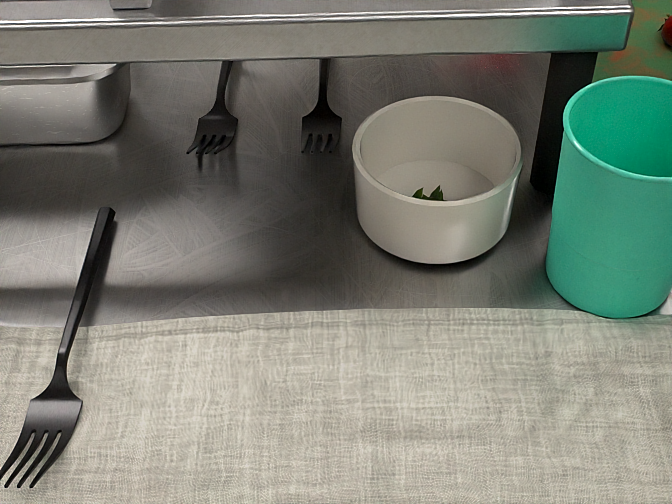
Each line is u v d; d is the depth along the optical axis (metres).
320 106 0.590
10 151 0.576
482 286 0.490
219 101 0.593
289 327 0.473
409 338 0.467
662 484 0.408
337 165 0.560
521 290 0.488
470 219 0.474
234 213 0.533
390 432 0.428
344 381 0.449
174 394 0.446
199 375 0.454
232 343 0.467
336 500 0.406
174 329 0.474
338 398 0.443
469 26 0.447
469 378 0.449
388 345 0.464
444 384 0.447
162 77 0.625
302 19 0.445
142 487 0.412
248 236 0.520
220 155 0.568
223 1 0.455
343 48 0.456
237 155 0.568
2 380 0.455
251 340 0.468
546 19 0.445
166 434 0.431
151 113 0.599
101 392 0.448
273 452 0.423
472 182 0.539
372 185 0.476
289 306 0.484
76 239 0.522
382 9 0.447
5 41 0.451
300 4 0.451
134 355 0.463
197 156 0.568
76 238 0.522
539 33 0.450
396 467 0.416
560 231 0.458
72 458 0.418
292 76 0.623
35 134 0.567
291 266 0.504
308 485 0.411
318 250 0.511
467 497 0.405
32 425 0.433
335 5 0.450
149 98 0.610
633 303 0.463
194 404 0.442
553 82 0.488
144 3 0.448
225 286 0.495
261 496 0.408
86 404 0.444
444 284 0.492
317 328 0.472
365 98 0.604
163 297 0.490
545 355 0.457
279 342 0.467
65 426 0.432
